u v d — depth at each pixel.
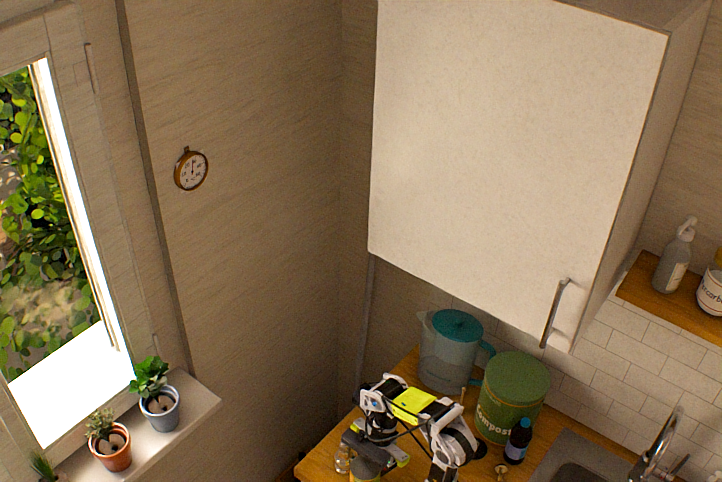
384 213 1.367
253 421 2.122
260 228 1.706
